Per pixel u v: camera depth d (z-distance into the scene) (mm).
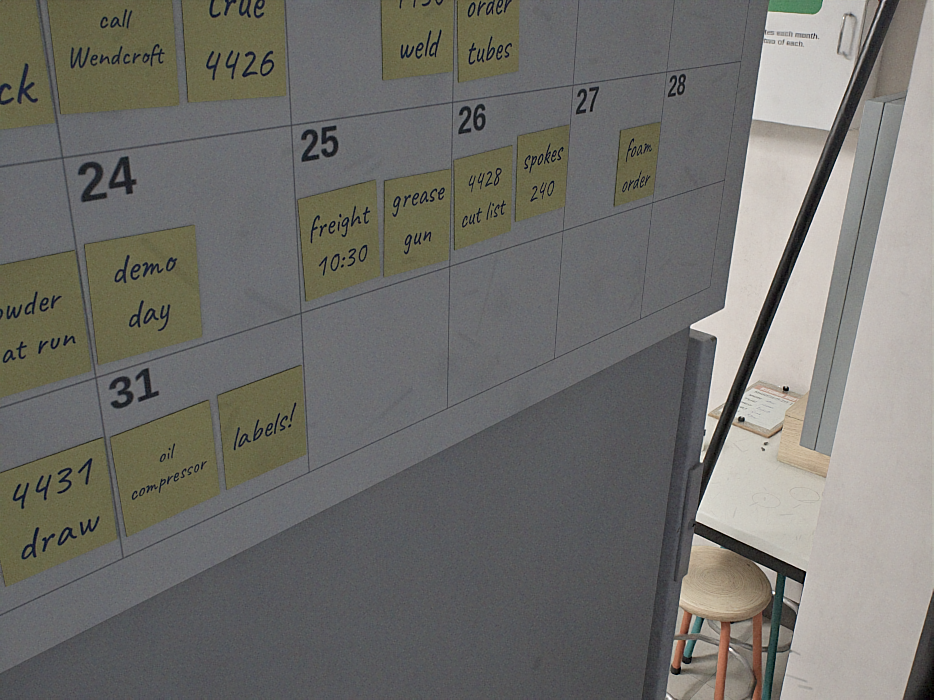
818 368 1630
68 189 246
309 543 362
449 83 338
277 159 292
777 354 2492
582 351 460
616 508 548
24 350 250
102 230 257
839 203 2264
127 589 299
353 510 375
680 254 505
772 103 2150
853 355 1470
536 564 498
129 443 282
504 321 405
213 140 274
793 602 2677
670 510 622
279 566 353
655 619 659
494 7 343
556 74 382
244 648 352
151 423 286
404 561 410
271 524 337
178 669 331
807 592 1651
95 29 238
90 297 259
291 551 356
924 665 1649
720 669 2147
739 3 473
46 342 253
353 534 379
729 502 1974
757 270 2464
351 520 376
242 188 286
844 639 1626
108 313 265
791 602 2569
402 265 347
